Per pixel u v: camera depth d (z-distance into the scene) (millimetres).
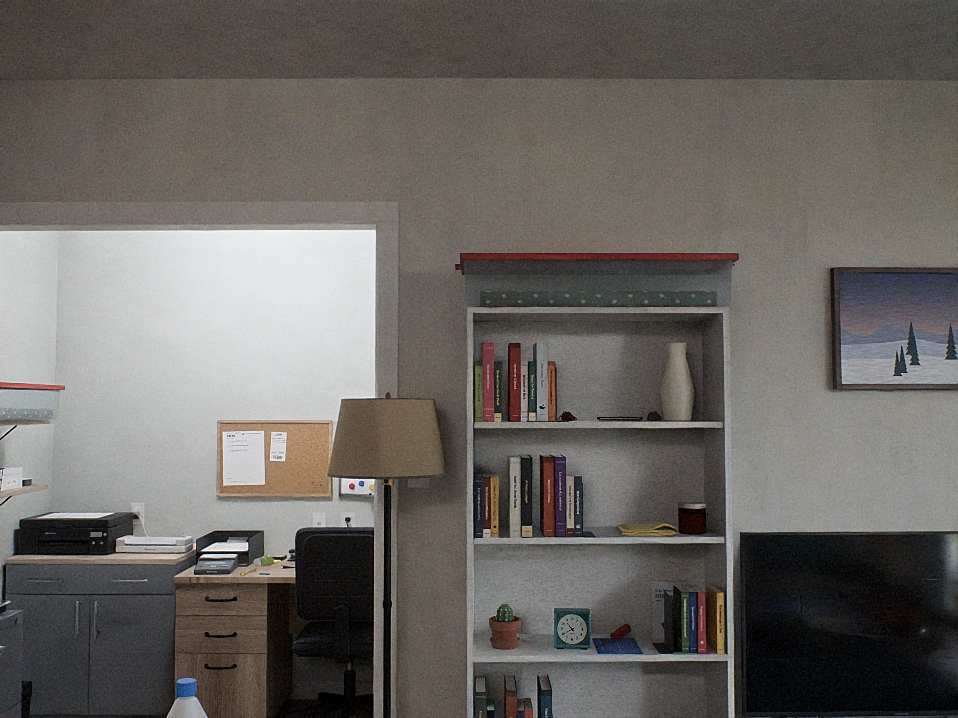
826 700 2815
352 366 4919
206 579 4222
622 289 3087
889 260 3096
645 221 3100
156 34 2746
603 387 3031
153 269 4944
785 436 3062
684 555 3002
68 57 2921
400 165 3107
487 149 3111
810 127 3120
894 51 2877
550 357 3036
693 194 3106
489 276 3087
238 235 4956
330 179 3103
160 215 3080
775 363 3075
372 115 3116
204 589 4239
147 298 4935
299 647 4171
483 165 3108
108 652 4320
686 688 2979
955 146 3119
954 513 3050
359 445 2687
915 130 3121
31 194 3096
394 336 3061
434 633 3021
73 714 4303
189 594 4238
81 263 4944
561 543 2756
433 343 3074
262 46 2842
